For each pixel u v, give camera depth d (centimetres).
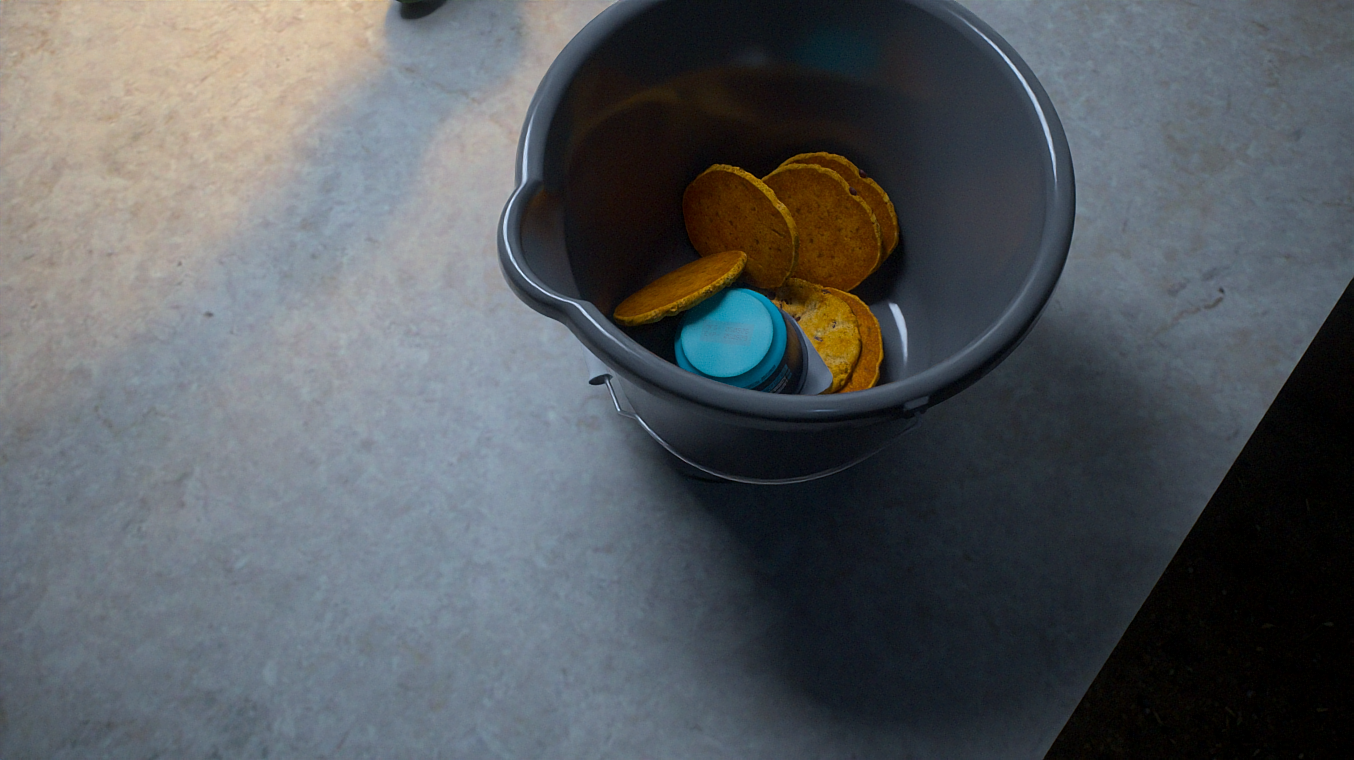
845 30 93.3
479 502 98.7
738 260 98.9
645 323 96.9
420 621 94.7
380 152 112.8
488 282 107.1
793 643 93.9
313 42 118.2
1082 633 94.3
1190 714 176.5
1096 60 117.3
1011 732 91.2
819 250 103.7
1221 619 182.2
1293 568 185.4
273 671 93.1
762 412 75.3
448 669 93.1
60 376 103.3
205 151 112.9
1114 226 109.6
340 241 108.9
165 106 115.0
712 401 75.5
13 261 108.0
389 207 110.3
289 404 102.3
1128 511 98.4
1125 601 95.3
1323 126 114.1
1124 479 99.5
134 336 104.9
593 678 92.8
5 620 94.7
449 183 111.4
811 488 99.2
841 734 91.1
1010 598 95.4
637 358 76.6
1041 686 92.6
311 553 96.9
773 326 95.6
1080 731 175.5
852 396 75.5
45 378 103.3
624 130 94.8
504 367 103.7
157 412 102.0
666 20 90.7
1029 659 93.4
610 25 87.9
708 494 99.0
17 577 96.1
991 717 91.6
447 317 105.7
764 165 104.7
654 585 95.8
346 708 91.9
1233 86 116.0
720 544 97.2
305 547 97.1
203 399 102.5
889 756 90.5
